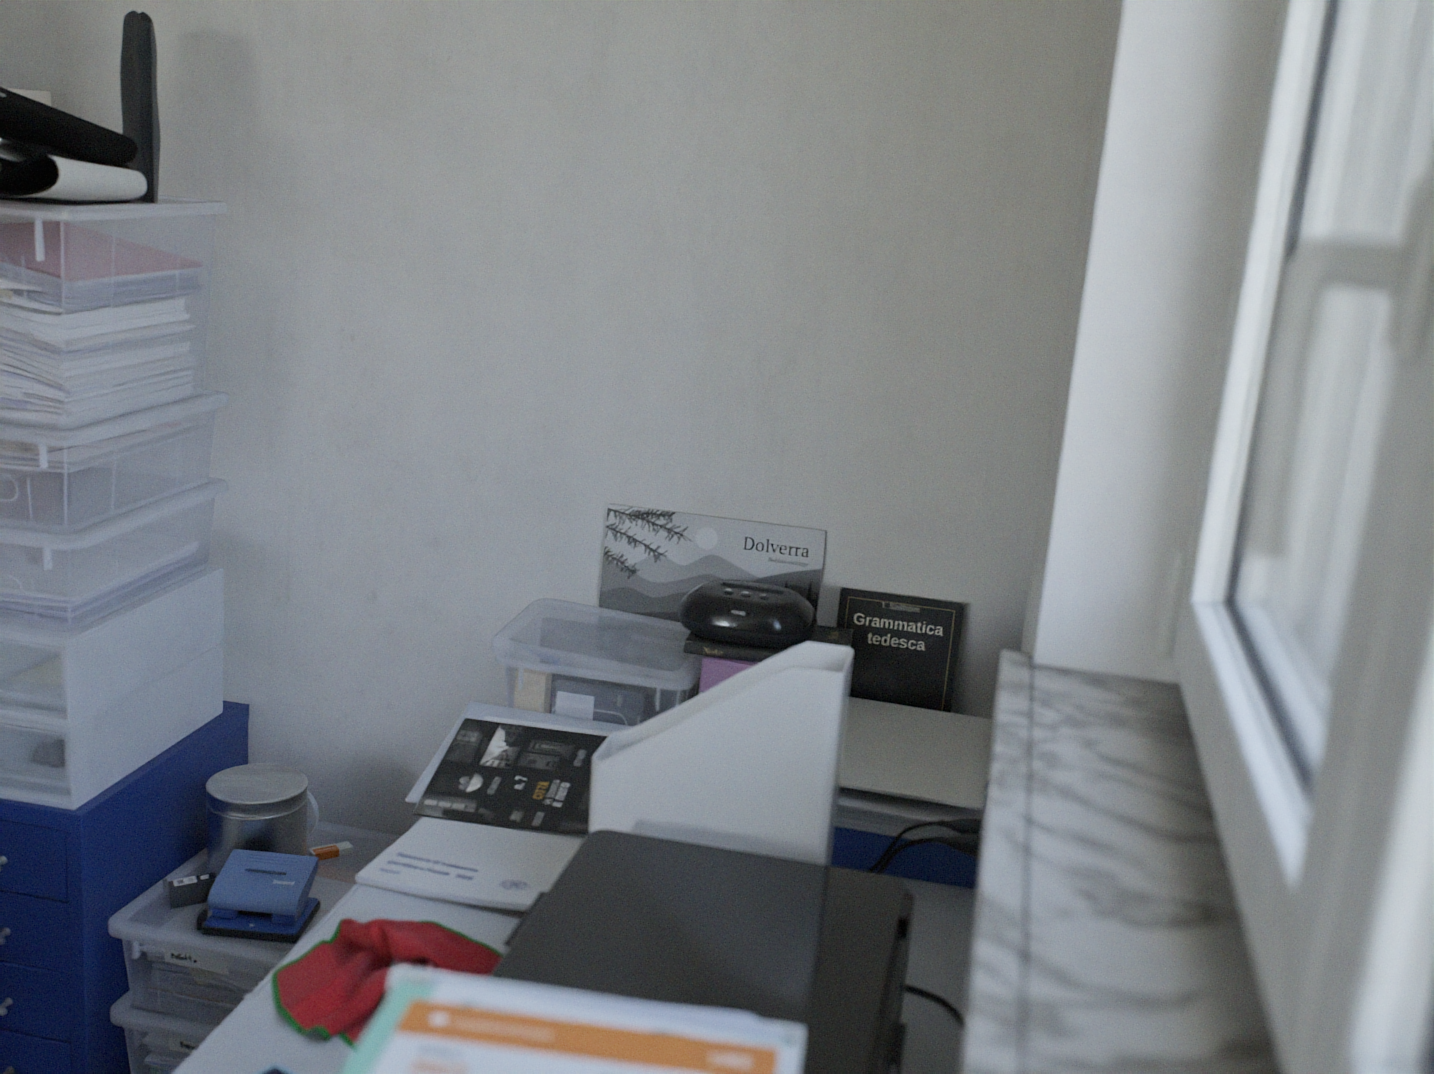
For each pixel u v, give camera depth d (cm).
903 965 135.5
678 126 203.0
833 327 205.1
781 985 126.7
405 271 215.3
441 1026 84.4
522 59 205.1
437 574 225.2
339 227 215.7
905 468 207.6
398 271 215.5
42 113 182.0
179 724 218.8
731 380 209.6
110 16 215.3
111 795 200.6
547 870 172.2
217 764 227.6
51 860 197.1
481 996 87.6
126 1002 207.4
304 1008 141.4
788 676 150.5
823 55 197.2
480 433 218.7
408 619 227.8
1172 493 131.0
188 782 219.9
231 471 228.0
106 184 183.8
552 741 197.1
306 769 237.3
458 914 163.2
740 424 210.7
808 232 202.8
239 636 234.2
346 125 212.1
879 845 179.3
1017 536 206.7
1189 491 130.7
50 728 193.5
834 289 203.9
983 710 213.3
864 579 212.3
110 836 201.7
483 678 227.6
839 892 143.6
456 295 214.6
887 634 210.8
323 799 237.9
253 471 227.3
